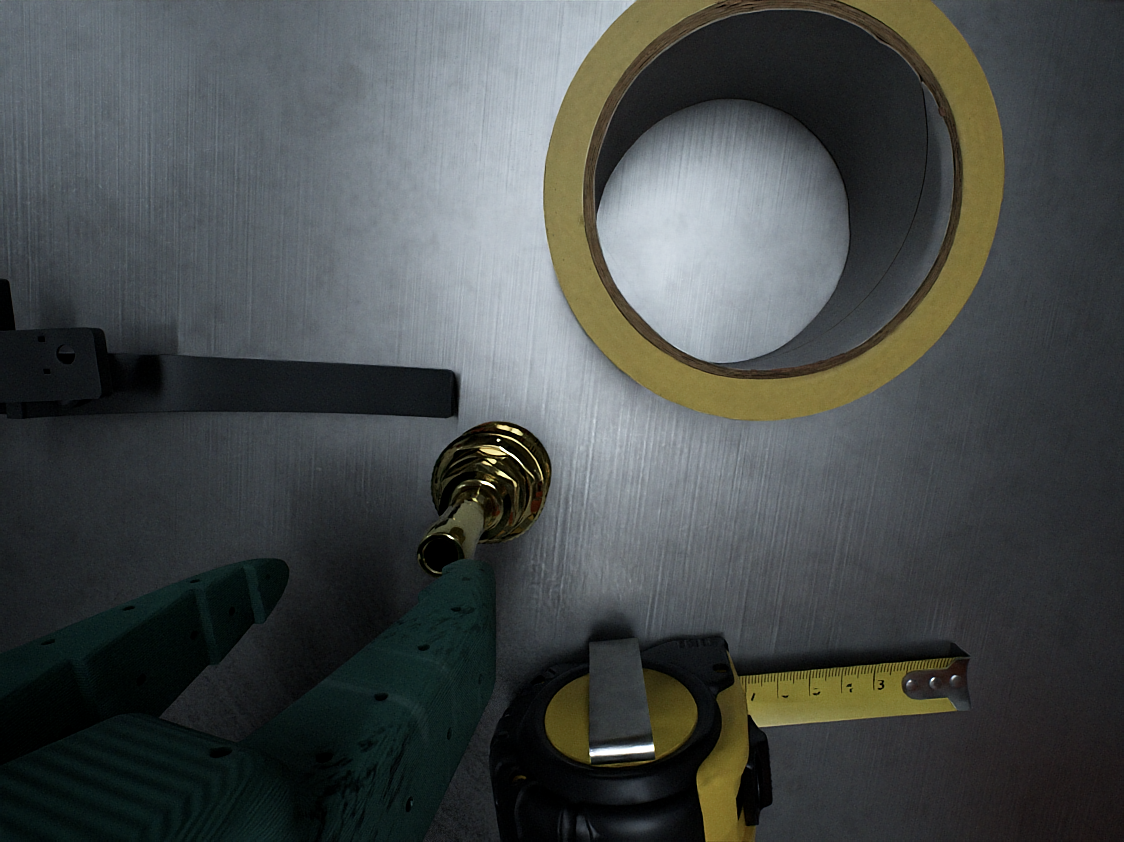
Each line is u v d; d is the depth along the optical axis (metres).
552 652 0.196
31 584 0.201
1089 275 0.173
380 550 0.194
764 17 0.127
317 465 0.191
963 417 0.180
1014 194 0.171
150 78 0.176
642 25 0.124
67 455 0.194
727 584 0.191
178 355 0.181
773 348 0.180
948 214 0.127
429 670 0.071
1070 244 0.172
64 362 0.167
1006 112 0.168
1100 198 0.170
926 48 0.122
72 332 0.153
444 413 0.173
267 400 0.182
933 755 0.196
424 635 0.078
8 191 0.183
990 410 0.180
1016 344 0.177
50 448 0.194
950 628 0.190
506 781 0.144
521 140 0.174
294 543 0.195
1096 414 0.178
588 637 0.195
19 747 0.069
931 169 0.132
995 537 0.185
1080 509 0.183
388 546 0.194
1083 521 0.183
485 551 0.192
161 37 0.175
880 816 0.200
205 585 0.096
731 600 0.191
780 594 0.190
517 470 0.156
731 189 0.174
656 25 0.124
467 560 0.105
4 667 0.074
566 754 0.144
